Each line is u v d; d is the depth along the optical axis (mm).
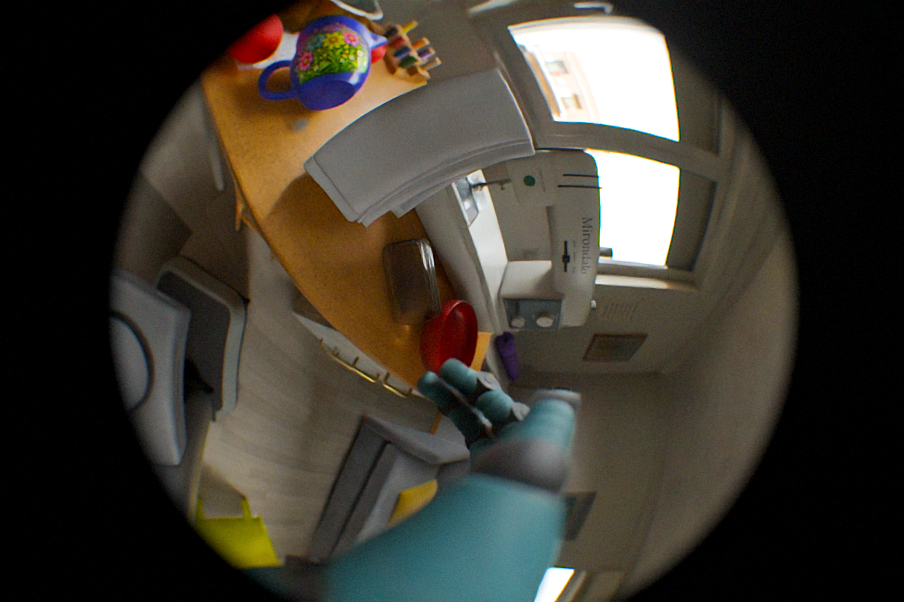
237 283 324
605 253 263
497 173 555
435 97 79
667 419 479
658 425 543
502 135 122
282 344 539
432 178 164
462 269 324
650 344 768
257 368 396
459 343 382
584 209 186
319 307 154
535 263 405
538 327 398
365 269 204
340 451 694
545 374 1604
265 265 449
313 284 145
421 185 168
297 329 619
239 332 261
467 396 68
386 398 1114
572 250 245
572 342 1135
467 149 131
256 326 419
